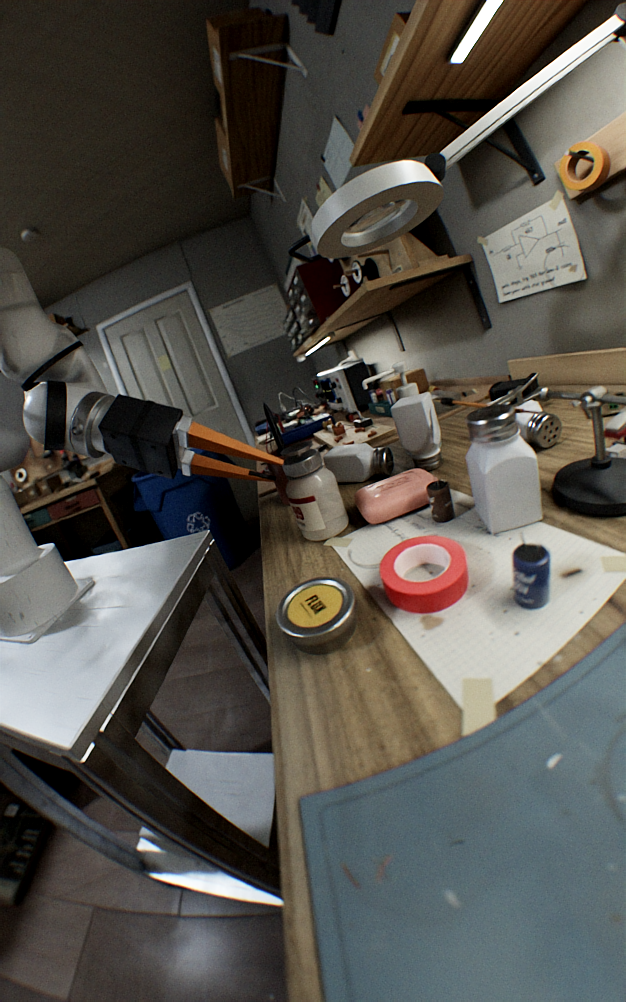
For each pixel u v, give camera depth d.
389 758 0.087
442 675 0.114
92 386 0.355
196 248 2.163
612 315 0.267
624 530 0.120
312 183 0.973
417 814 0.060
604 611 0.091
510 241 0.385
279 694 0.144
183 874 0.276
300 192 1.111
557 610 0.109
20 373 0.279
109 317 2.216
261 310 2.229
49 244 1.506
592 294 0.285
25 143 0.815
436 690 0.109
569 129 0.197
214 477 1.761
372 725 0.106
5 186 0.956
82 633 0.246
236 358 2.271
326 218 0.248
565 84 0.165
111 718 0.155
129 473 2.245
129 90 0.803
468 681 0.104
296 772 0.095
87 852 0.372
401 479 0.302
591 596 0.102
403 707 0.108
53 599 0.295
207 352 2.264
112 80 0.730
